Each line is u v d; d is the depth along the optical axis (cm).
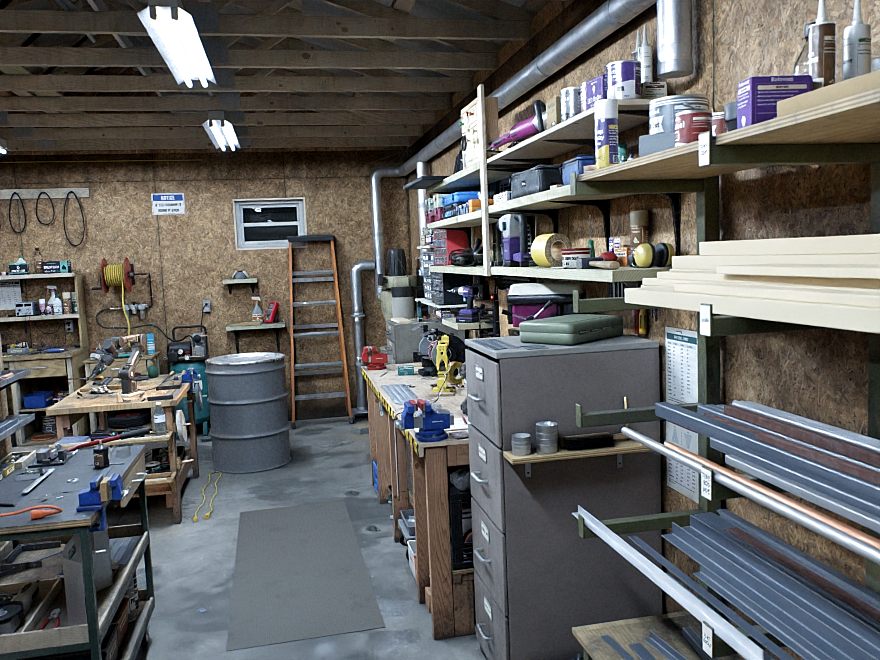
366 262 756.4
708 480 156.1
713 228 226.2
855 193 175.5
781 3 196.7
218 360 619.3
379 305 781.4
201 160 733.3
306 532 455.1
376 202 752.3
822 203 186.4
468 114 398.4
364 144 733.3
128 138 634.5
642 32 270.7
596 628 236.5
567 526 267.5
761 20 205.1
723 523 213.0
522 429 260.7
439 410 320.4
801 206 194.0
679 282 194.5
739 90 153.7
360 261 756.7
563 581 269.1
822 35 150.1
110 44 669.2
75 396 498.0
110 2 510.6
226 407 585.3
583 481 267.2
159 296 736.6
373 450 539.6
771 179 205.1
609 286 307.7
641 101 237.5
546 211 363.9
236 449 587.4
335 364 744.8
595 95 255.8
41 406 672.6
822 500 138.4
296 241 742.3
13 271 688.1
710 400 231.1
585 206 330.7
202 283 743.7
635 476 271.1
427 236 605.3
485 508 284.0
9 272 693.8
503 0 389.5
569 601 270.3
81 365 699.1
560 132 286.8
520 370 258.7
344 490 535.1
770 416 187.4
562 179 313.5
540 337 274.1
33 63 395.1
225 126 542.4
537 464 263.0
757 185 211.2
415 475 349.9
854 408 180.0
